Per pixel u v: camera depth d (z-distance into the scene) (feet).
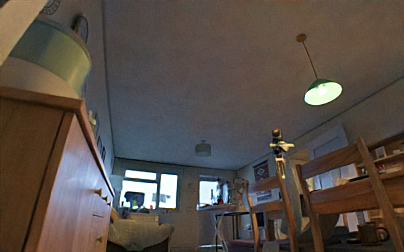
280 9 5.458
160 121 11.659
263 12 5.580
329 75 7.956
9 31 0.722
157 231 5.464
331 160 2.678
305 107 10.256
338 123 10.796
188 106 10.245
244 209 10.309
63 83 1.402
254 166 18.212
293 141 14.162
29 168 0.933
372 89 8.675
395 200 2.358
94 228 2.418
